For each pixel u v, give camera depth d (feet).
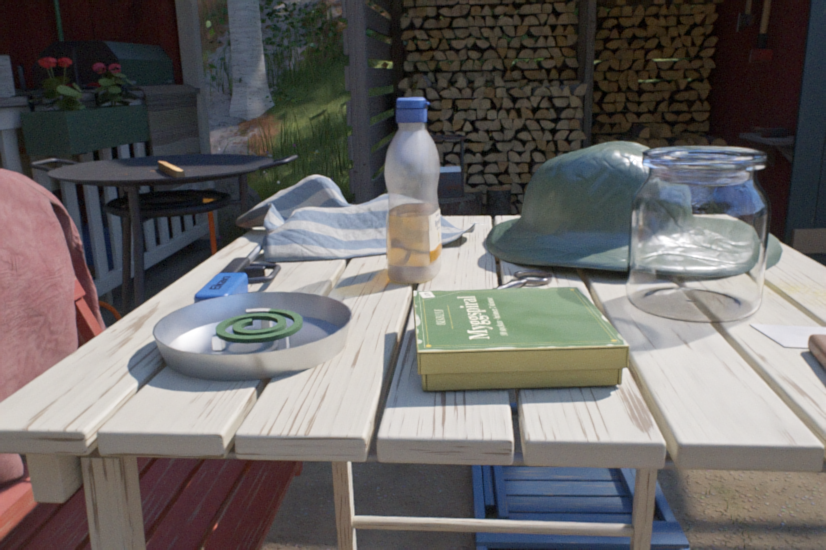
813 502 5.249
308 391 1.633
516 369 1.584
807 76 9.287
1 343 2.777
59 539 2.648
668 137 13.967
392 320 2.094
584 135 13.543
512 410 6.692
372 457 1.600
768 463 1.364
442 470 5.793
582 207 2.597
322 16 26.435
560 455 1.396
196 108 12.715
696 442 1.371
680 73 14.243
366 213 3.050
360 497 5.448
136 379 1.722
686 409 1.503
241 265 2.489
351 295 2.344
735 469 1.374
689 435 1.396
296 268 2.694
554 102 13.451
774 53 11.517
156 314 2.200
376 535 4.992
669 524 4.804
